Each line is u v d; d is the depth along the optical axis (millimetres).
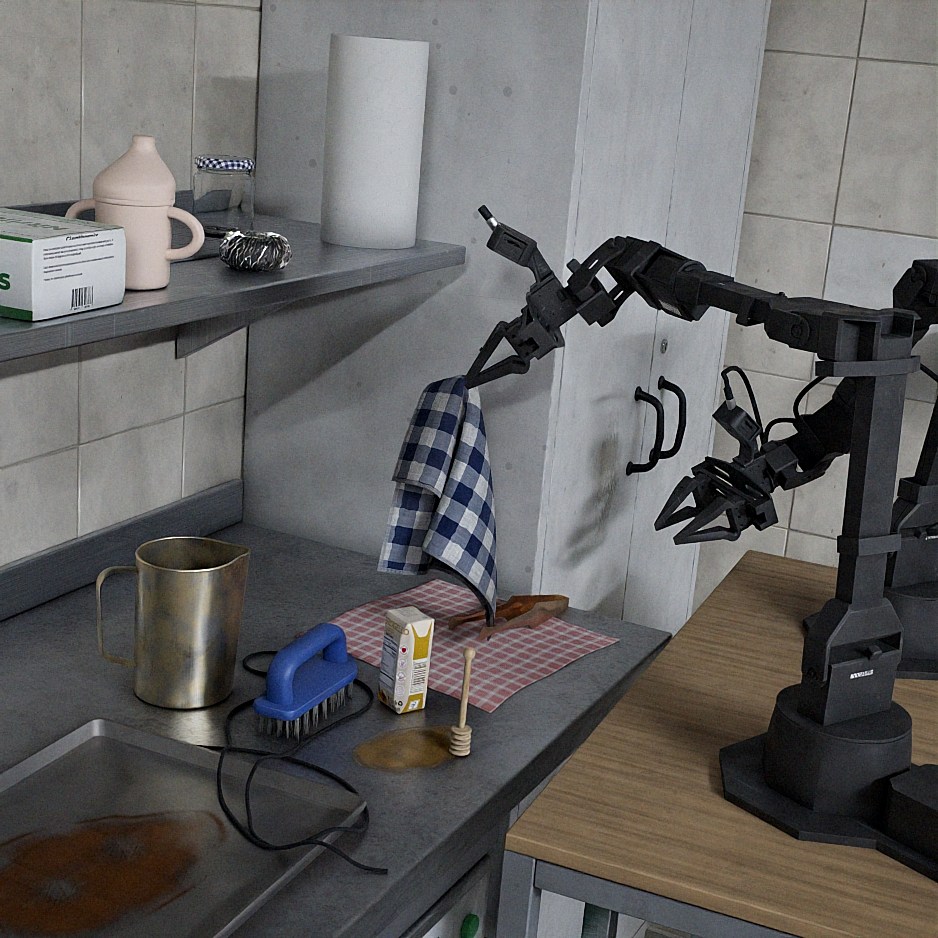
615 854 1281
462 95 1831
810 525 2523
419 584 1923
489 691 1629
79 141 1691
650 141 1989
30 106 1614
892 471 1347
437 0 1819
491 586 1680
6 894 1190
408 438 1665
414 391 1949
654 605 2408
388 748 1483
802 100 2382
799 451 1878
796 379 2484
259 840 1292
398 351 1948
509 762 1478
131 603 1787
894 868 1296
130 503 1901
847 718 1381
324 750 1471
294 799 1370
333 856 1288
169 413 1936
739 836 1327
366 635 1749
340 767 1440
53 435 1748
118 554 1870
